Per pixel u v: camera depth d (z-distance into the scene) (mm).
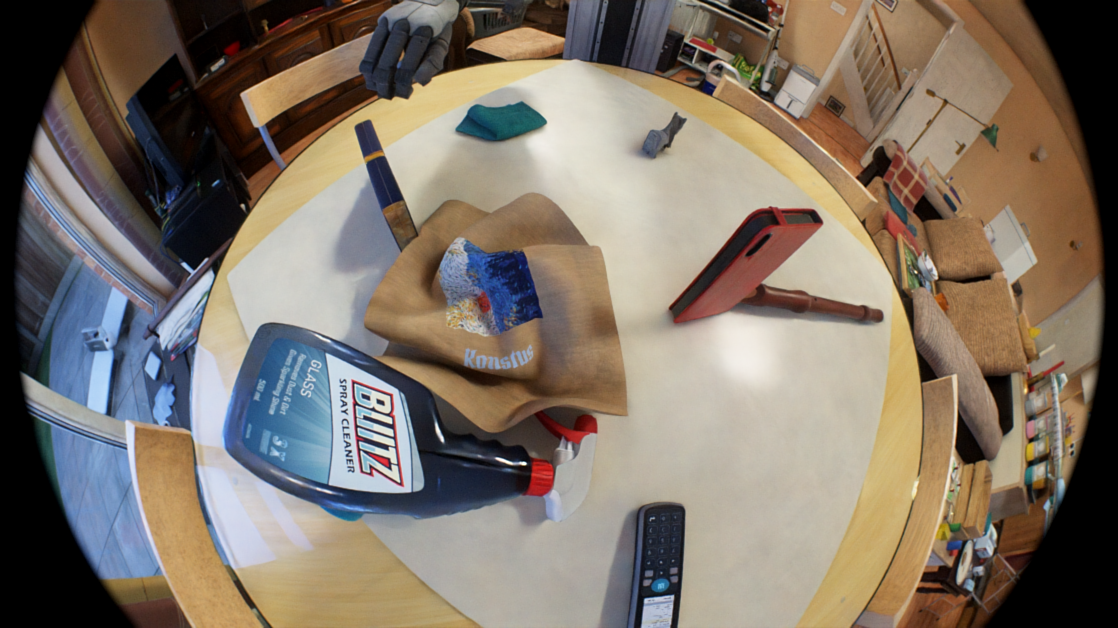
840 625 150
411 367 235
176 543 120
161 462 164
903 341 375
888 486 250
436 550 208
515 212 328
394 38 213
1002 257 706
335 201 375
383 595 179
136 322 794
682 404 297
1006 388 381
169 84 499
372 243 349
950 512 360
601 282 286
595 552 222
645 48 711
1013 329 403
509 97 526
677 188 447
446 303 295
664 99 589
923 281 844
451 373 261
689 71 2481
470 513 230
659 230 401
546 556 217
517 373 269
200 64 807
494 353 267
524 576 206
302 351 174
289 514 197
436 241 335
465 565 205
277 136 1388
